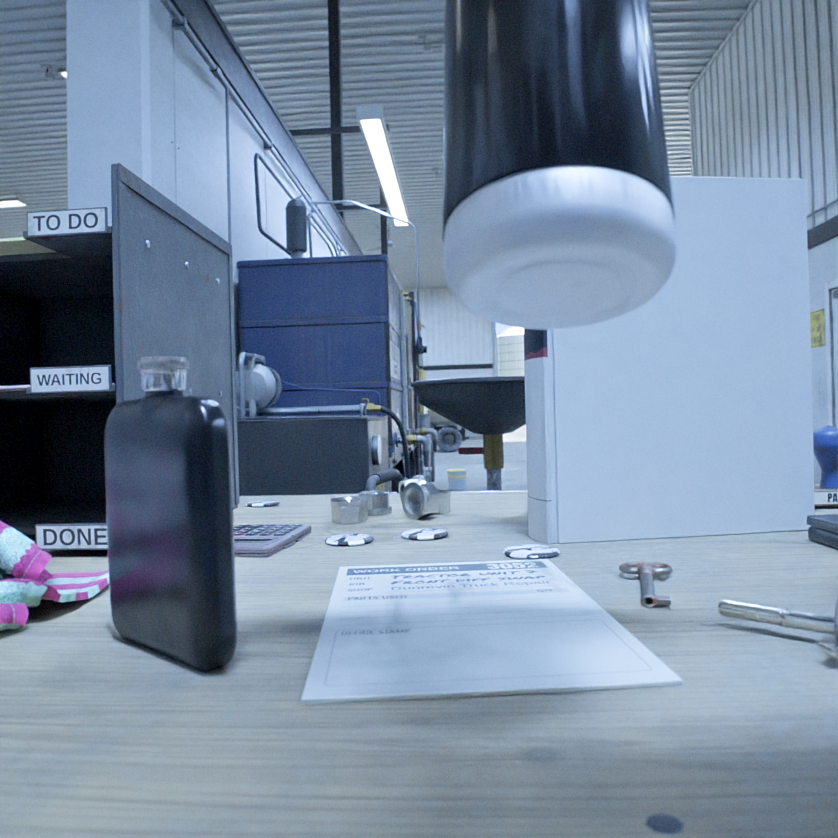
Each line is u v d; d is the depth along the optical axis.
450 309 25.471
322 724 0.232
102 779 0.198
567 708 0.239
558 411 0.531
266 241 3.697
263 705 0.249
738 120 8.316
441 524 0.641
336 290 3.011
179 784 0.195
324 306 3.014
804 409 0.549
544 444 0.531
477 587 0.400
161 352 0.596
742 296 0.544
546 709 0.239
